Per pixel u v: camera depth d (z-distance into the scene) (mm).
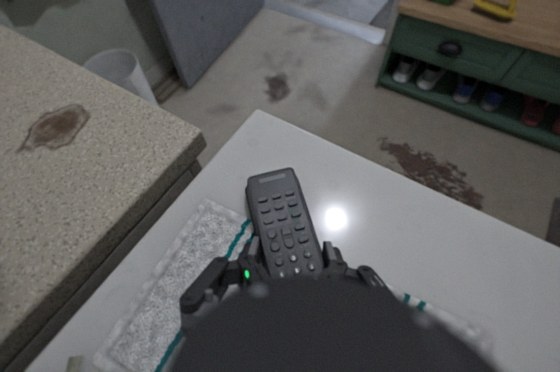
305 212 264
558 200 1249
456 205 292
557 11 1147
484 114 1429
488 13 1162
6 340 270
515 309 245
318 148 335
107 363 238
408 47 1353
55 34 1215
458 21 1154
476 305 248
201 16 1543
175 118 382
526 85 1207
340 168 320
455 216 287
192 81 1685
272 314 58
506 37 1109
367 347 52
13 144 374
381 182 309
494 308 246
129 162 351
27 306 277
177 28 1425
